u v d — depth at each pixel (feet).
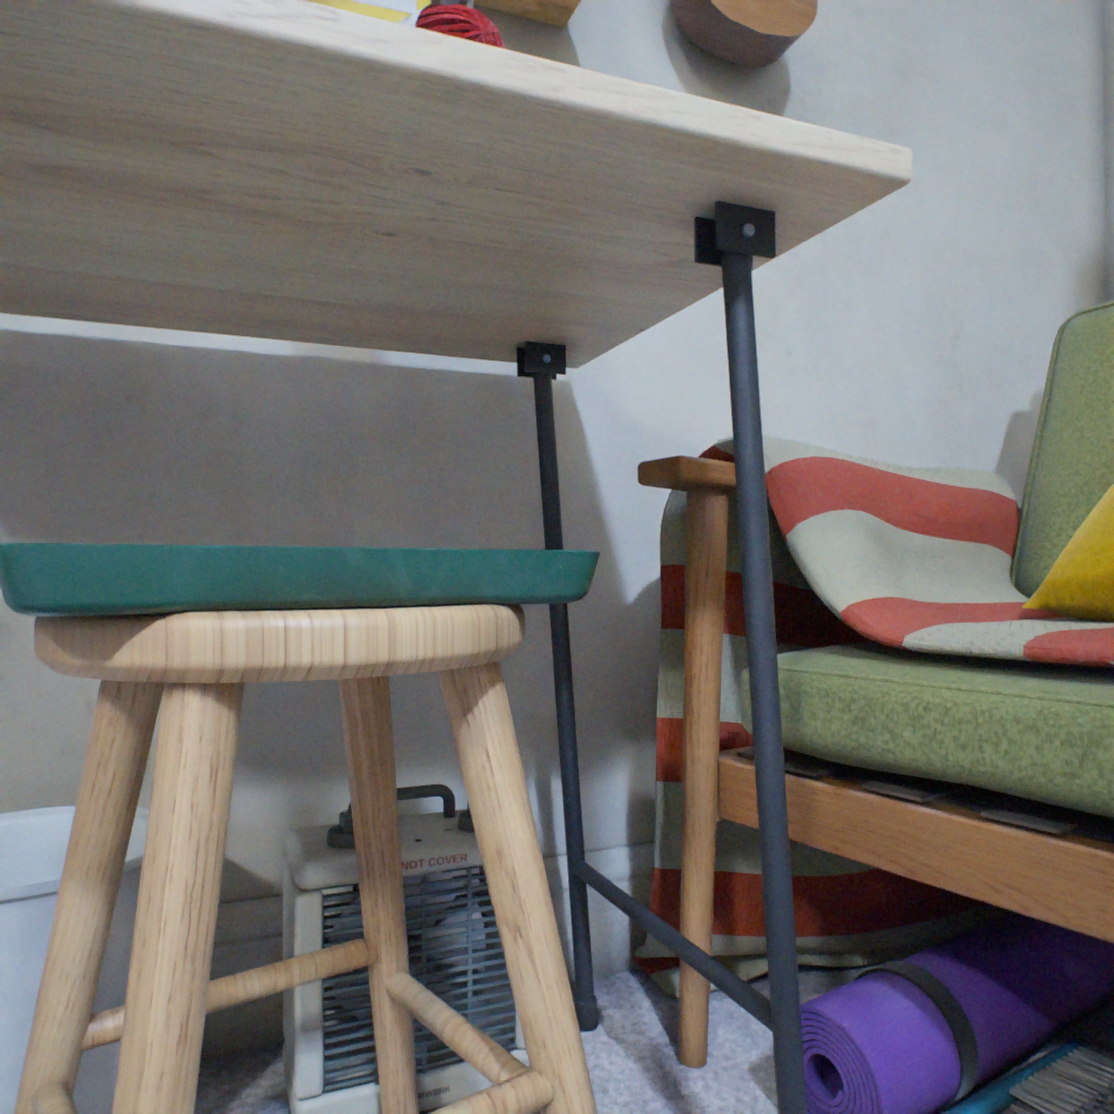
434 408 3.095
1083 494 3.277
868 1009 2.299
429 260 2.074
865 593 2.440
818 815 2.385
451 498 3.115
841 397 3.809
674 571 2.991
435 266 2.114
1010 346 4.218
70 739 2.638
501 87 1.350
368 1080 2.305
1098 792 1.742
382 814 2.029
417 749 3.054
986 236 4.165
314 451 2.931
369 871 2.055
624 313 2.503
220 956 2.740
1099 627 2.336
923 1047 2.263
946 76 4.078
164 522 2.748
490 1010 2.705
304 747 2.905
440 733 3.087
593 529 3.332
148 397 2.735
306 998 2.243
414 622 1.328
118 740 1.651
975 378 4.124
